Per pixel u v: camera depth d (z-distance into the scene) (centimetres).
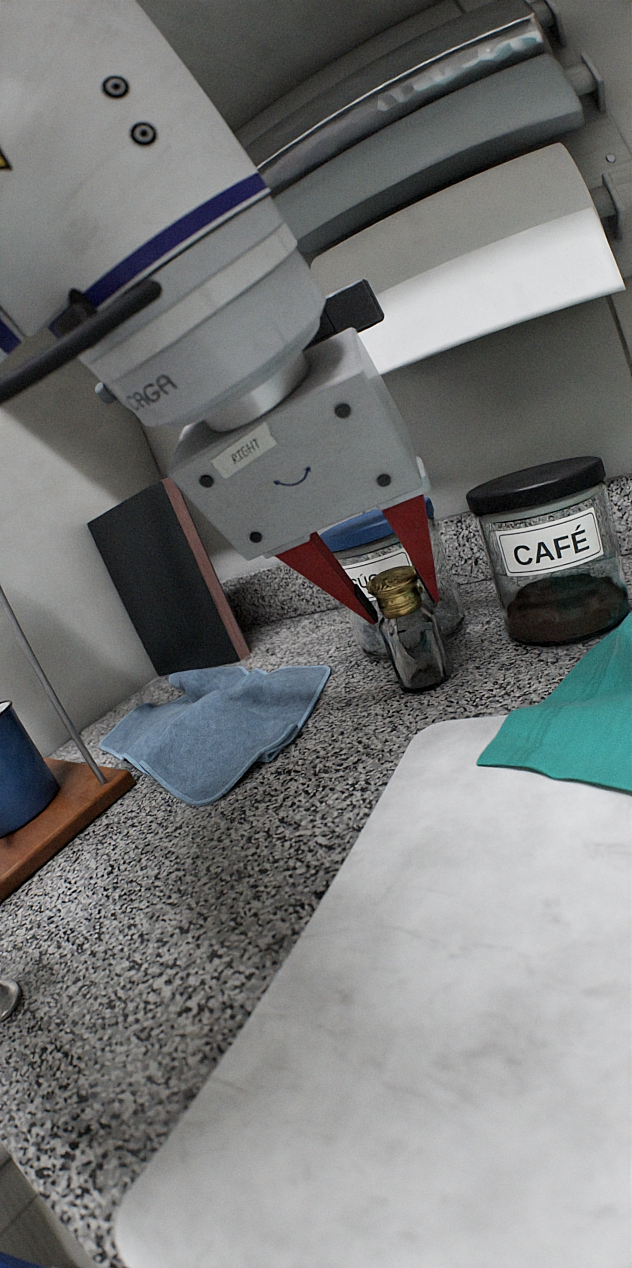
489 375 41.3
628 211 28.1
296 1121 9.6
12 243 10.0
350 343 19.3
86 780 35.1
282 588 62.0
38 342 50.8
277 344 15.6
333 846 21.7
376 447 20.2
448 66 23.4
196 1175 8.4
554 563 28.2
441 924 14.5
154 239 11.6
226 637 53.3
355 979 13.6
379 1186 7.4
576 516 26.9
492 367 40.8
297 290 15.3
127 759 37.3
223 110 34.0
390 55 24.0
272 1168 8.4
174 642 57.1
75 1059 13.7
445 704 29.9
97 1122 11.0
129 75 8.3
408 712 30.7
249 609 66.4
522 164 23.5
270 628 62.5
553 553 28.0
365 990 13.1
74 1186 8.7
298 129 29.7
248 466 20.8
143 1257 6.1
